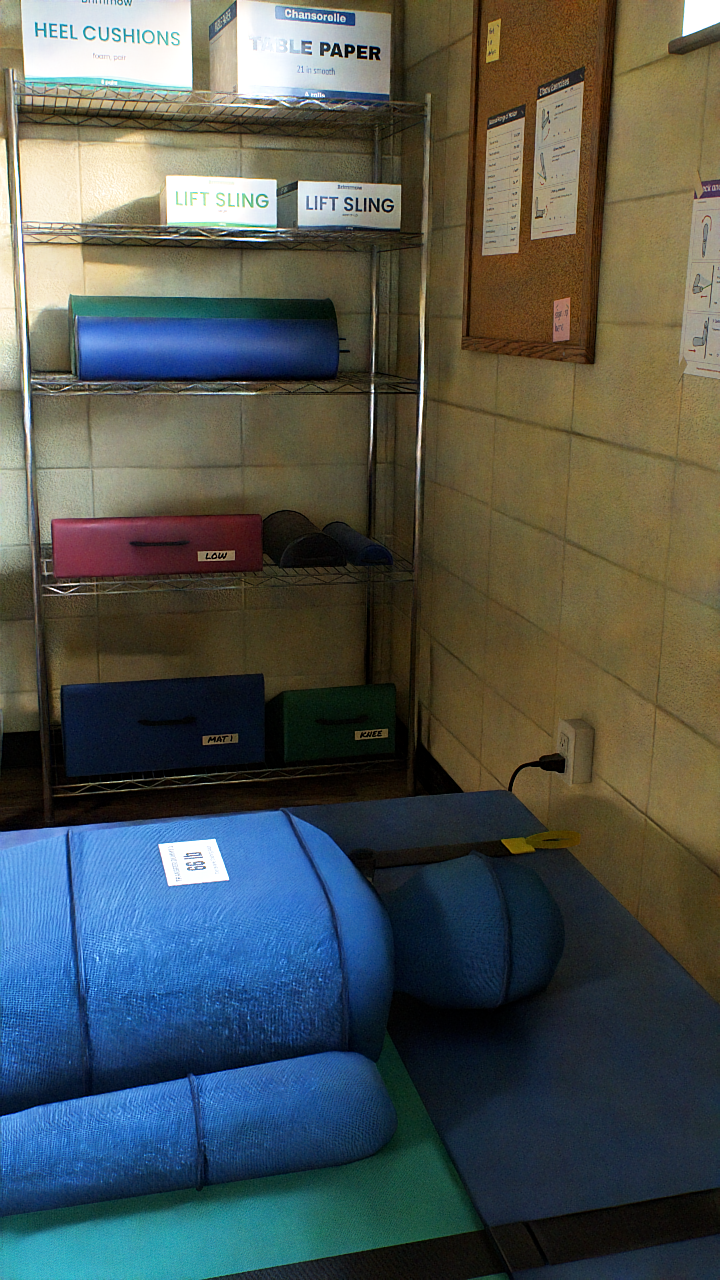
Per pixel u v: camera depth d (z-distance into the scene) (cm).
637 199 205.3
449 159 293.9
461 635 303.3
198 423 335.7
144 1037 113.6
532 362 251.7
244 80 279.1
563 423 238.5
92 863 127.8
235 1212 107.5
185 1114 106.9
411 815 192.1
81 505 333.6
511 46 250.7
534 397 251.6
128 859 128.8
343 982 116.9
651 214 201.0
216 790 332.9
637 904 218.6
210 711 311.8
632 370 210.1
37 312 318.3
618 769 223.2
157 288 324.2
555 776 251.2
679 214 192.4
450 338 299.8
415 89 316.1
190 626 349.7
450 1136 118.1
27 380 276.7
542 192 239.5
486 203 268.6
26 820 311.8
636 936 156.2
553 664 249.3
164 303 307.8
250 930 117.4
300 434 343.5
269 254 329.0
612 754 225.2
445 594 313.7
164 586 344.9
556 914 136.5
